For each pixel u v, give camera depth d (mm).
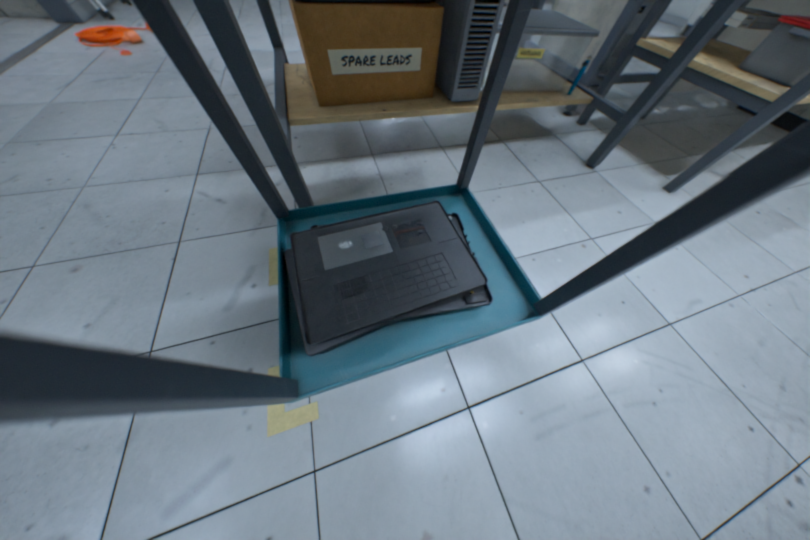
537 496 375
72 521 322
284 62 826
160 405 128
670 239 202
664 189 877
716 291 632
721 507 385
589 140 1044
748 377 509
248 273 551
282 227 468
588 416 443
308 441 390
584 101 846
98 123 825
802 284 671
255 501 347
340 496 357
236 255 575
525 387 462
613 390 472
